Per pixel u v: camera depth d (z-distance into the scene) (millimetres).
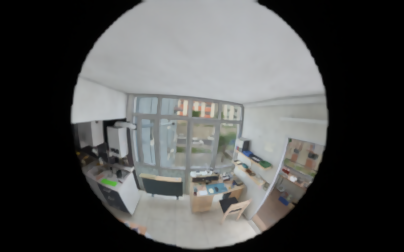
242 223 890
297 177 1031
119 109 1248
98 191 619
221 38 286
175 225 893
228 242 515
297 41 126
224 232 754
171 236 624
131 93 1485
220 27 223
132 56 379
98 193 612
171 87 1171
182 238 622
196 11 157
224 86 971
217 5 126
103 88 753
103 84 729
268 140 1200
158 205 1318
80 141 749
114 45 228
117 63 401
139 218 794
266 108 1305
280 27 121
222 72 637
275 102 1072
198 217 1166
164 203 1430
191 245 492
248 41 262
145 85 1036
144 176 1491
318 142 368
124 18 113
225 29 229
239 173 1817
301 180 904
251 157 1352
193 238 645
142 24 177
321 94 317
